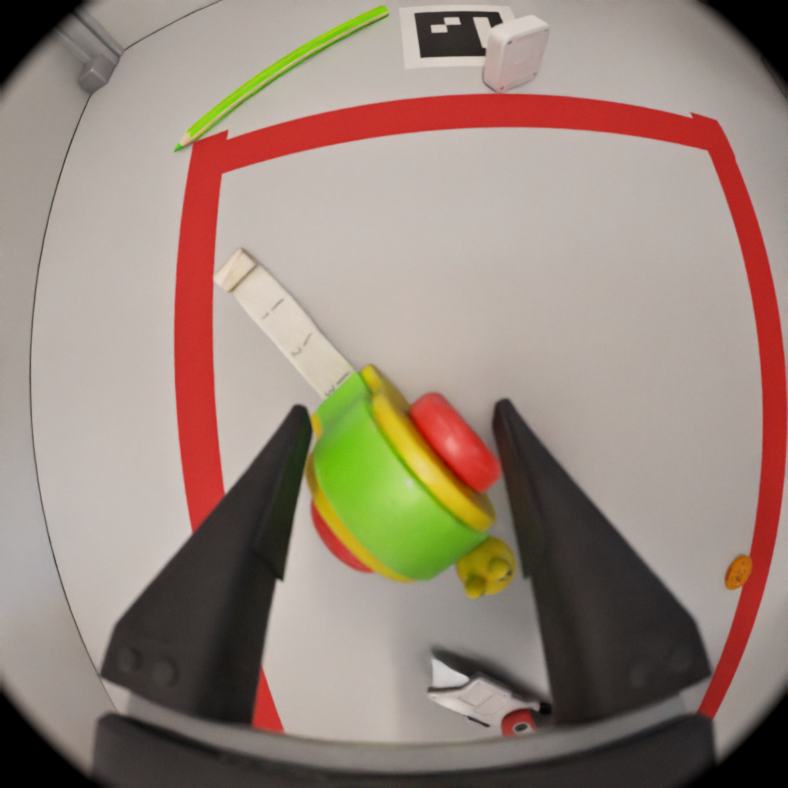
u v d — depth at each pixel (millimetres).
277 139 169
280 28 173
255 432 167
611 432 147
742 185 135
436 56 159
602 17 145
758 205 134
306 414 108
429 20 160
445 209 158
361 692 159
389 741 157
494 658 151
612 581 53
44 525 189
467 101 156
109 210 184
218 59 178
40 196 182
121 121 188
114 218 183
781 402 132
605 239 148
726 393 139
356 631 160
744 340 137
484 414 154
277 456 89
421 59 160
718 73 133
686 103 139
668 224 144
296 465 95
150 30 188
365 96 163
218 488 169
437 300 158
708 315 141
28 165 159
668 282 144
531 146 153
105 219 185
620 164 147
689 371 142
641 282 146
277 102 170
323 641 162
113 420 179
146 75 188
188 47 184
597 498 147
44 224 194
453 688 142
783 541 129
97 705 169
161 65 187
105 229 184
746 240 136
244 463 167
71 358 186
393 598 158
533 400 152
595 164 148
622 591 51
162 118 182
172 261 175
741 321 137
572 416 150
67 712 135
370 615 159
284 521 83
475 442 105
